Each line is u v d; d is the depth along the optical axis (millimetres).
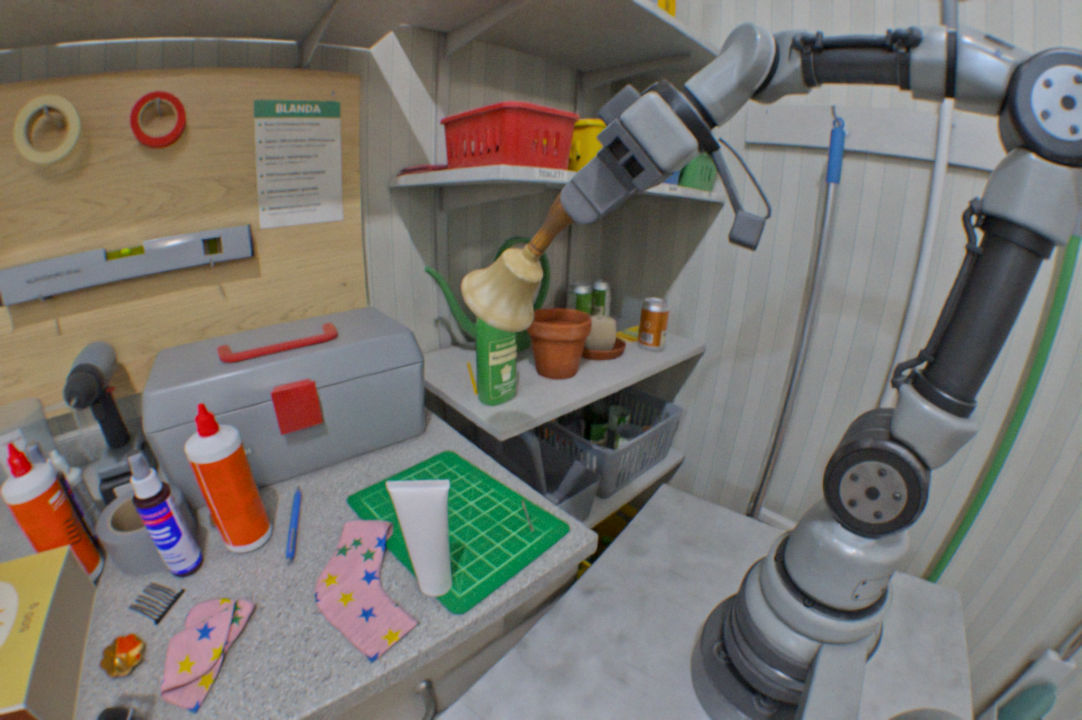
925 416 208
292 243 628
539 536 466
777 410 954
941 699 291
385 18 488
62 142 294
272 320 641
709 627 383
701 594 474
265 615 321
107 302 435
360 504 488
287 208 603
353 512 477
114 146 380
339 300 721
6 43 211
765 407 976
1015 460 570
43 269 339
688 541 562
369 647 312
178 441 394
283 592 351
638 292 1176
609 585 490
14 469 225
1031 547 549
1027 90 125
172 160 449
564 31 692
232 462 360
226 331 587
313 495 495
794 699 274
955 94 163
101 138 363
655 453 1082
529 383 787
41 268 337
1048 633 510
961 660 326
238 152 517
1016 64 127
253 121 515
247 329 612
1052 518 516
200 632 274
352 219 691
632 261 1164
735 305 976
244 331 575
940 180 556
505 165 494
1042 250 148
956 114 527
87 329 420
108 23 285
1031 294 510
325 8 425
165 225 471
